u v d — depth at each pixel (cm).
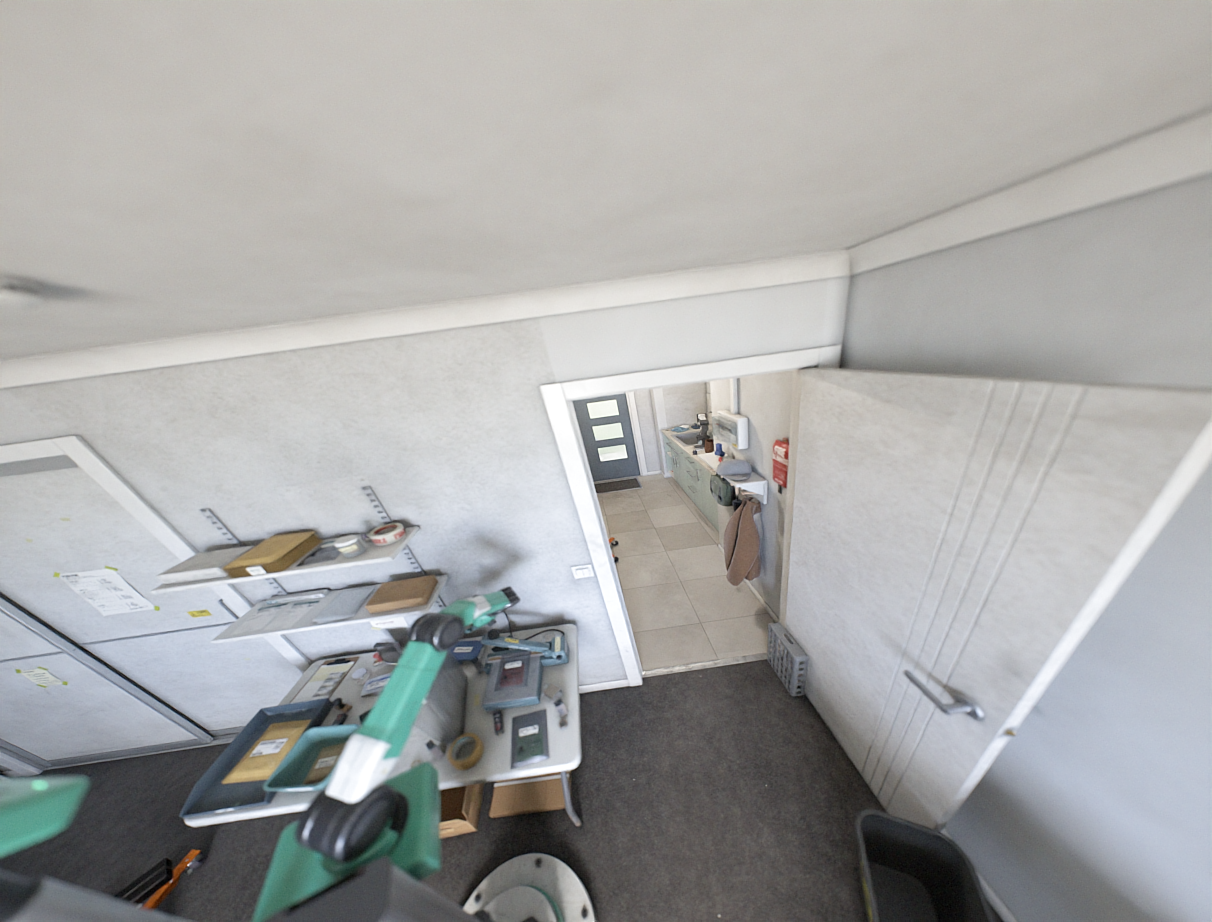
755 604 238.3
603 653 179.6
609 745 165.2
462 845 137.4
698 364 111.5
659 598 255.9
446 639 84.9
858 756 140.5
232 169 28.4
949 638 85.8
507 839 137.3
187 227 36.6
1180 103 38.8
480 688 135.5
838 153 39.7
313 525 130.2
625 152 33.6
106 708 172.9
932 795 104.8
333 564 112.5
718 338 109.7
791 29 22.2
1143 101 37.2
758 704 174.4
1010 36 25.3
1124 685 66.0
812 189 49.4
